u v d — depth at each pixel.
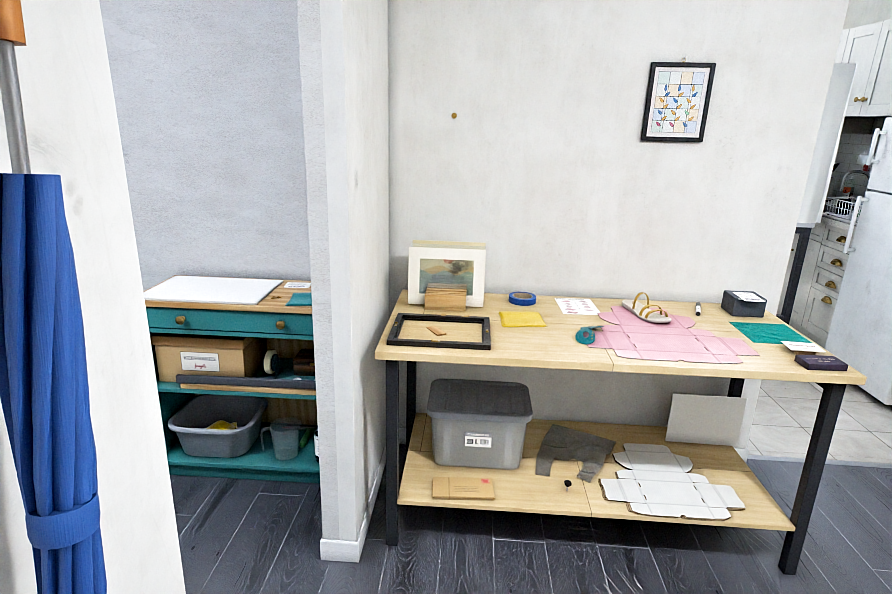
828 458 2.661
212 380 2.229
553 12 2.074
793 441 2.793
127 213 0.581
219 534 2.074
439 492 2.002
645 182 2.239
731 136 2.167
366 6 1.711
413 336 1.902
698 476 2.145
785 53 2.069
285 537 2.068
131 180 2.367
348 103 1.530
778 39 2.057
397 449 1.917
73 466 0.401
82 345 0.404
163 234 2.432
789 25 2.041
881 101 3.736
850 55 4.070
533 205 2.294
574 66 2.125
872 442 2.808
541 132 2.205
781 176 2.201
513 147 2.229
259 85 2.217
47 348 0.374
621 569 1.965
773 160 2.184
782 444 2.764
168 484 0.686
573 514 1.949
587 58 2.114
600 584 1.900
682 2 2.039
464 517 2.193
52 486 0.399
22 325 0.369
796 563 1.951
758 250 2.294
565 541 2.086
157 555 0.670
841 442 2.798
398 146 2.255
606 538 2.107
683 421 2.355
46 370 0.376
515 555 2.012
